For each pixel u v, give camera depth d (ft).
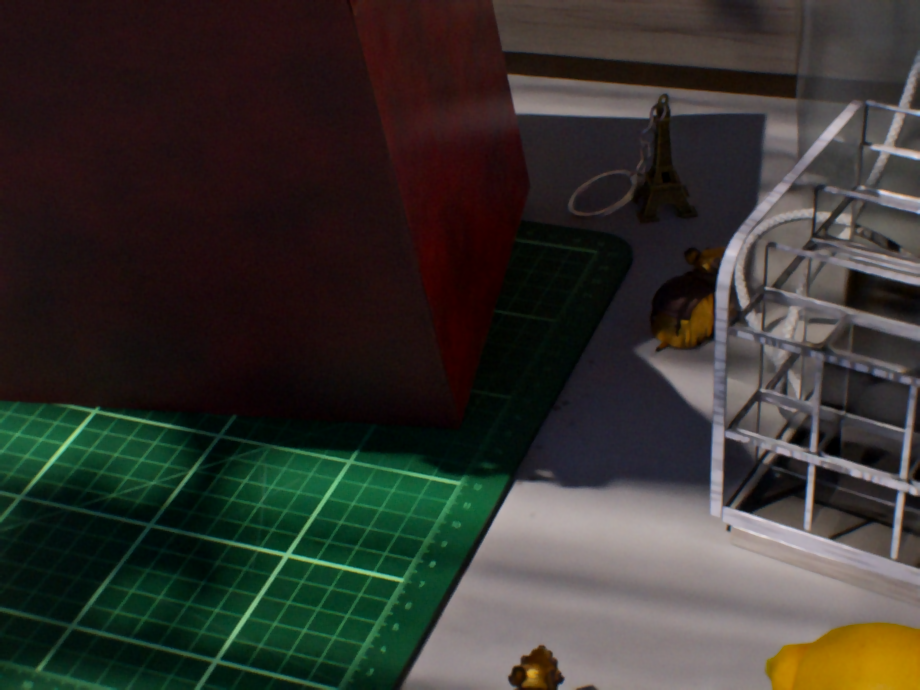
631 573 1.874
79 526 1.967
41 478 2.038
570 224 2.426
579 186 2.504
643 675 1.757
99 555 1.927
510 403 2.099
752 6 2.664
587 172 2.534
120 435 2.093
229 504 1.982
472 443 2.043
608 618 1.823
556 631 1.812
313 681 1.761
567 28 2.776
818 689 1.572
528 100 2.714
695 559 1.885
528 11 2.777
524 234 2.392
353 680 1.759
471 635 1.815
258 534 1.939
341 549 1.912
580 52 2.796
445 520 1.940
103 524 1.967
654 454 2.027
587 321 2.223
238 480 2.015
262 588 1.871
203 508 1.979
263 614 1.840
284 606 1.848
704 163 2.535
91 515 1.981
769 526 1.854
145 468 2.041
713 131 2.606
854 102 1.889
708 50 2.730
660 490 1.977
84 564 1.917
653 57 2.765
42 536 1.957
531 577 1.878
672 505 1.956
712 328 2.196
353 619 1.827
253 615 1.840
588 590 1.857
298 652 1.794
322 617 1.831
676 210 2.439
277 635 1.814
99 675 1.784
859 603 1.819
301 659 1.786
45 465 2.056
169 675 1.778
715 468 1.845
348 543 1.919
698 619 1.814
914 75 1.977
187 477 2.024
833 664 1.573
